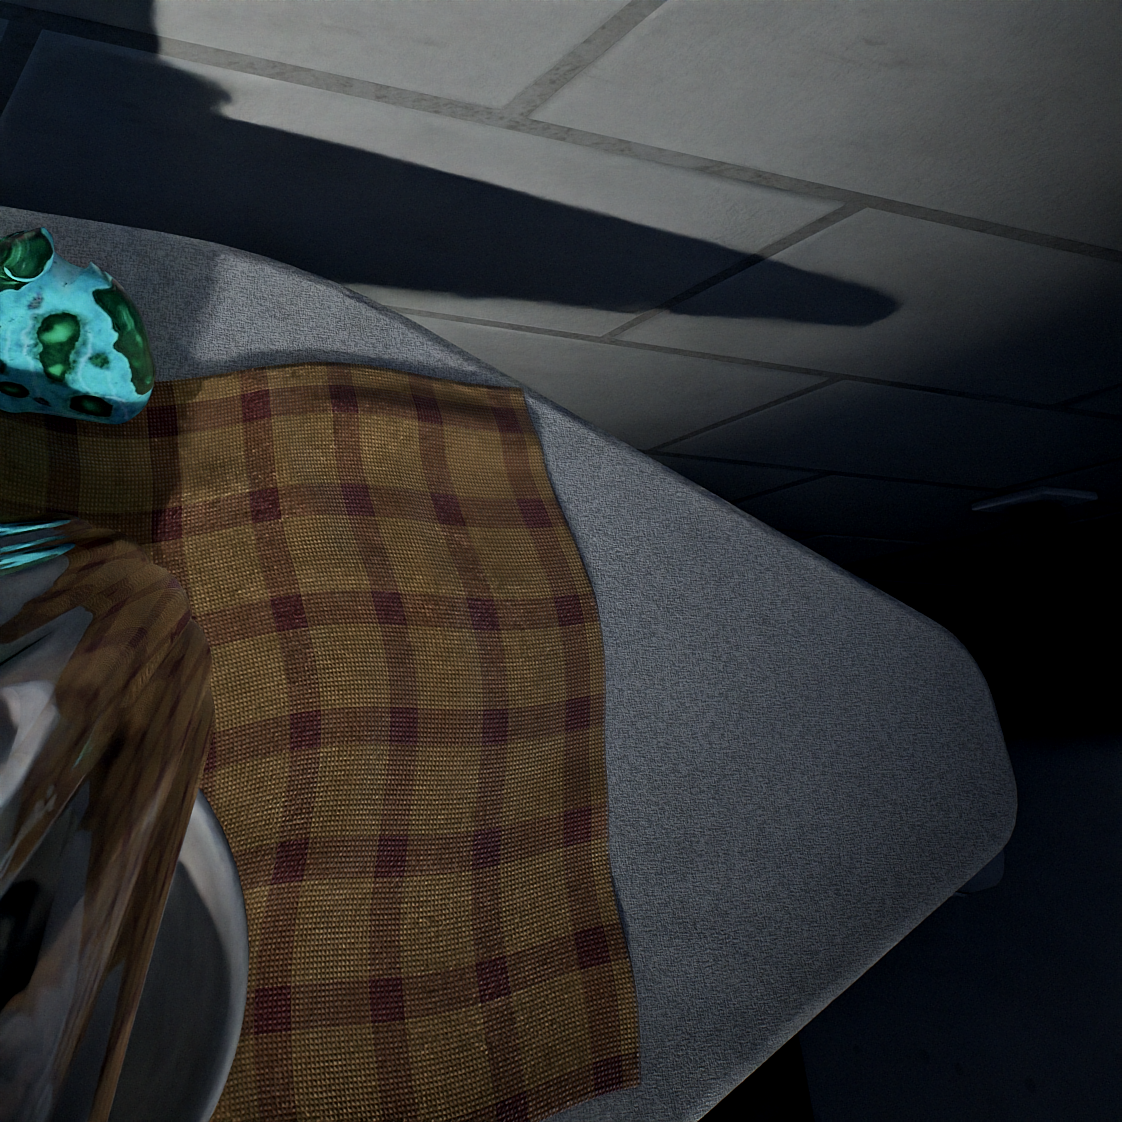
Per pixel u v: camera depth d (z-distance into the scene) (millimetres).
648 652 489
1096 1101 1054
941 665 548
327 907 396
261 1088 366
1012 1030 1128
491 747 444
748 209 644
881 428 1030
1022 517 1253
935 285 745
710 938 446
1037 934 1122
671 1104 414
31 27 488
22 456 420
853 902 476
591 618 484
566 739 457
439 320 786
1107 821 1084
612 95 538
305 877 397
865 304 771
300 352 487
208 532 437
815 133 572
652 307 768
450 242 675
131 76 518
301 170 596
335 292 507
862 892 480
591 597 488
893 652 540
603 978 421
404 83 529
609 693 474
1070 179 620
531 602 476
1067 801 1117
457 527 479
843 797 496
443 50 506
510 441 503
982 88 539
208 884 324
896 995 1238
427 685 444
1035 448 1097
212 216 640
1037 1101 1098
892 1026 1237
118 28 490
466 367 516
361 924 399
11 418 426
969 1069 1159
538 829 437
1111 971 1060
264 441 460
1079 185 627
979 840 513
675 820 461
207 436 453
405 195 623
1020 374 903
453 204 633
